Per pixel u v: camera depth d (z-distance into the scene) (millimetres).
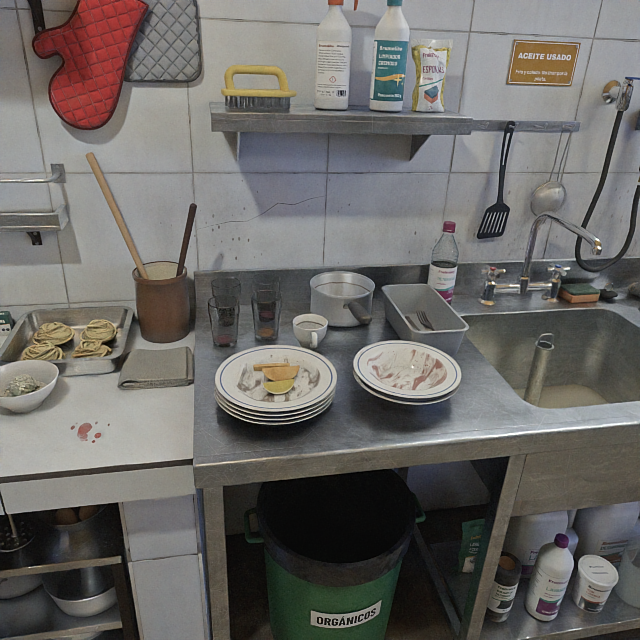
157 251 1407
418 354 1204
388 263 1547
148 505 1087
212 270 1449
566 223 1356
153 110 1262
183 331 1392
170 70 1218
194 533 1143
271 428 1030
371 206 1464
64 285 1399
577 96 1439
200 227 1401
